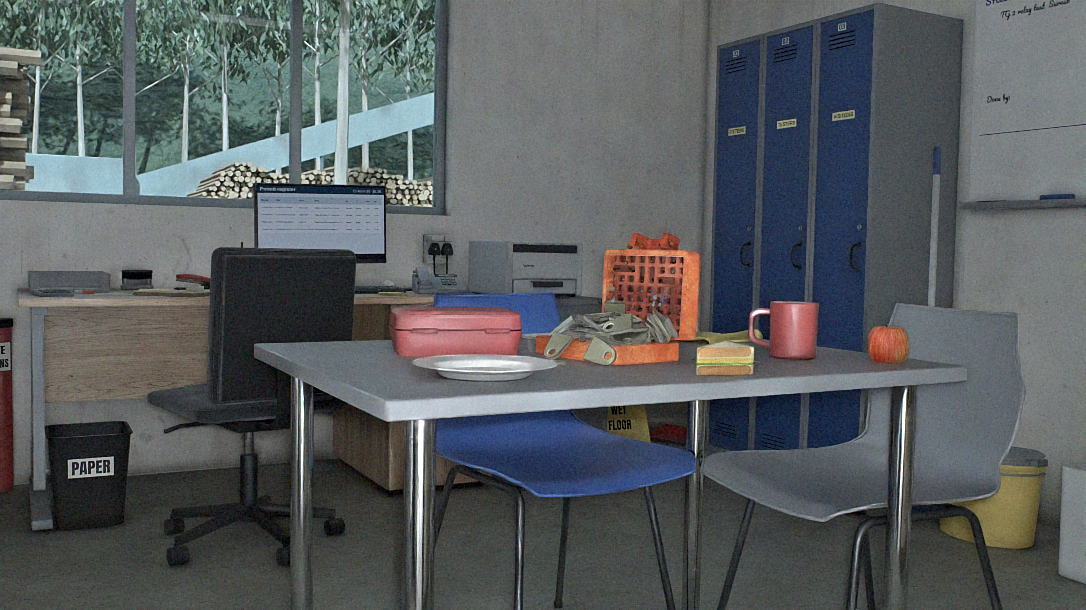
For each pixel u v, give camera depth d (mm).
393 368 1415
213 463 3923
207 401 2740
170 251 3800
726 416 4163
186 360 3697
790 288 3814
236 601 2468
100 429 3259
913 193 3547
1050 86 3307
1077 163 3225
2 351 3444
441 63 4373
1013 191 3437
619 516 3347
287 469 3943
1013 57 3430
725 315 4164
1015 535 3035
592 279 4727
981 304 3574
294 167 4087
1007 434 1852
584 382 1306
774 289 3895
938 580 2733
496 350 1594
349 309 2833
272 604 2454
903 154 3511
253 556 2830
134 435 3774
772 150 3898
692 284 1600
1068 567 2754
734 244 4109
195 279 3703
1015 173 3429
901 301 3548
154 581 2597
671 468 2032
